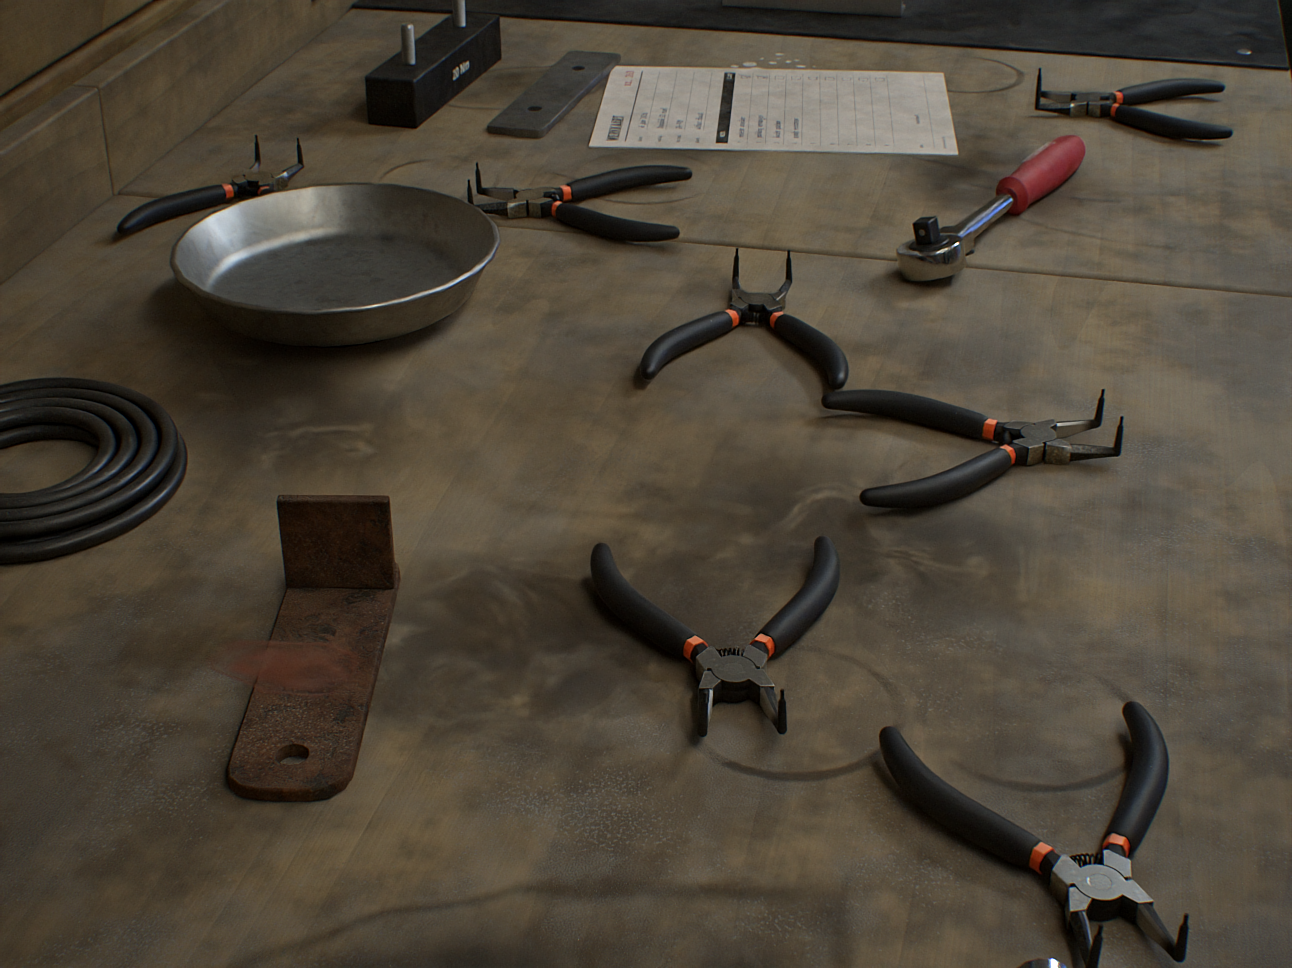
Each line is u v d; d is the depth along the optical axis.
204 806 0.607
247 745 0.626
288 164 1.099
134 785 0.616
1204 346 0.888
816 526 0.751
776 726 0.631
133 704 0.654
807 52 1.272
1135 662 0.672
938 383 0.857
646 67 1.242
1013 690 0.658
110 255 0.988
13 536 0.730
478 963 0.545
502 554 0.736
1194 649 0.678
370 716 0.648
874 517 0.758
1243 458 0.796
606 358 0.880
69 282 0.959
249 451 0.807
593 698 0.656
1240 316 0.916
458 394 0.850
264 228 0.960
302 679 0.657
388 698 0.657
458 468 0.793
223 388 0.856
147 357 0.885
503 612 0.701
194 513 0.763
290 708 0.643
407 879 0.577
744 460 0.798
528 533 0.749
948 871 0.579
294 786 0.608
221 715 0.649
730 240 0.998
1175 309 0.923
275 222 0.964
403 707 0.652
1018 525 0.752
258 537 0.748
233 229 0.948
